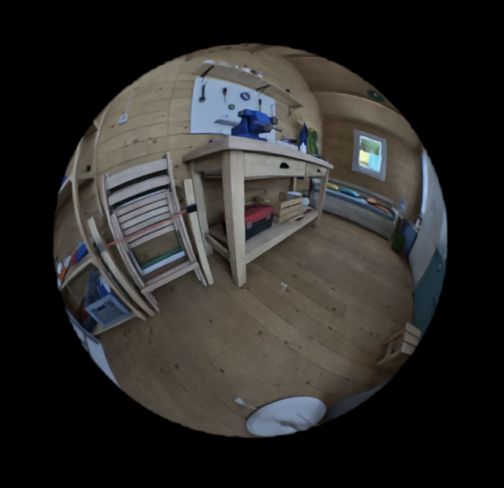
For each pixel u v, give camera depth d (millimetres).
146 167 477
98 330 235
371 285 781
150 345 434
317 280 916
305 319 659
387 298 614
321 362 406
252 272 1012
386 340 308
